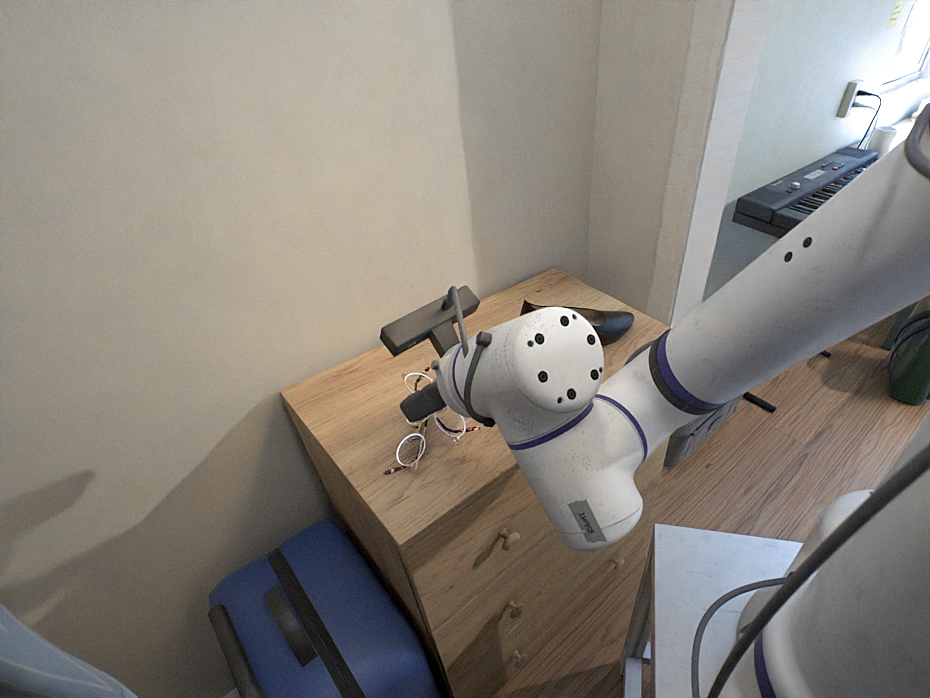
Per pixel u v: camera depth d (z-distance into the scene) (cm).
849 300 35.4
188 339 69.7
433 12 71.6
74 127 53.1
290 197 70.0
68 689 29.9
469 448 72.2
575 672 121.5
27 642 28.3
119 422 68.9
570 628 129.4
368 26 66.8
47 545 70.6
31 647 28.4
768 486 165.2
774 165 173.4
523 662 106.4
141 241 61.1
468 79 80.0
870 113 214.1
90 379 64.3
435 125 79.9
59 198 54.8
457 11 73.9
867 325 37.8
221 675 105.5
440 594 73.0
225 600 83.3
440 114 79.6
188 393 73.2
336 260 79.1
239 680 71.9
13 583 70.2
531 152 96.1
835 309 36.4
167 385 70.8
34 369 60.3
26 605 72.7
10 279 55.3
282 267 73.8
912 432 185.4
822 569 35.1
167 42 54.7
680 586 76.1
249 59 59.9
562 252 116.7
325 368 87.2
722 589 75.8
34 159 52.3
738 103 89.2
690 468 170.6
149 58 54.4
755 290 40.7
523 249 107.2
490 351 46.5
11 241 54.0
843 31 161.3
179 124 58.4
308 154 69.0
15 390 60.1
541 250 111.3
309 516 101.0
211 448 79.7
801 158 186.6
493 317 98.2
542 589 101.3
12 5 47.3
